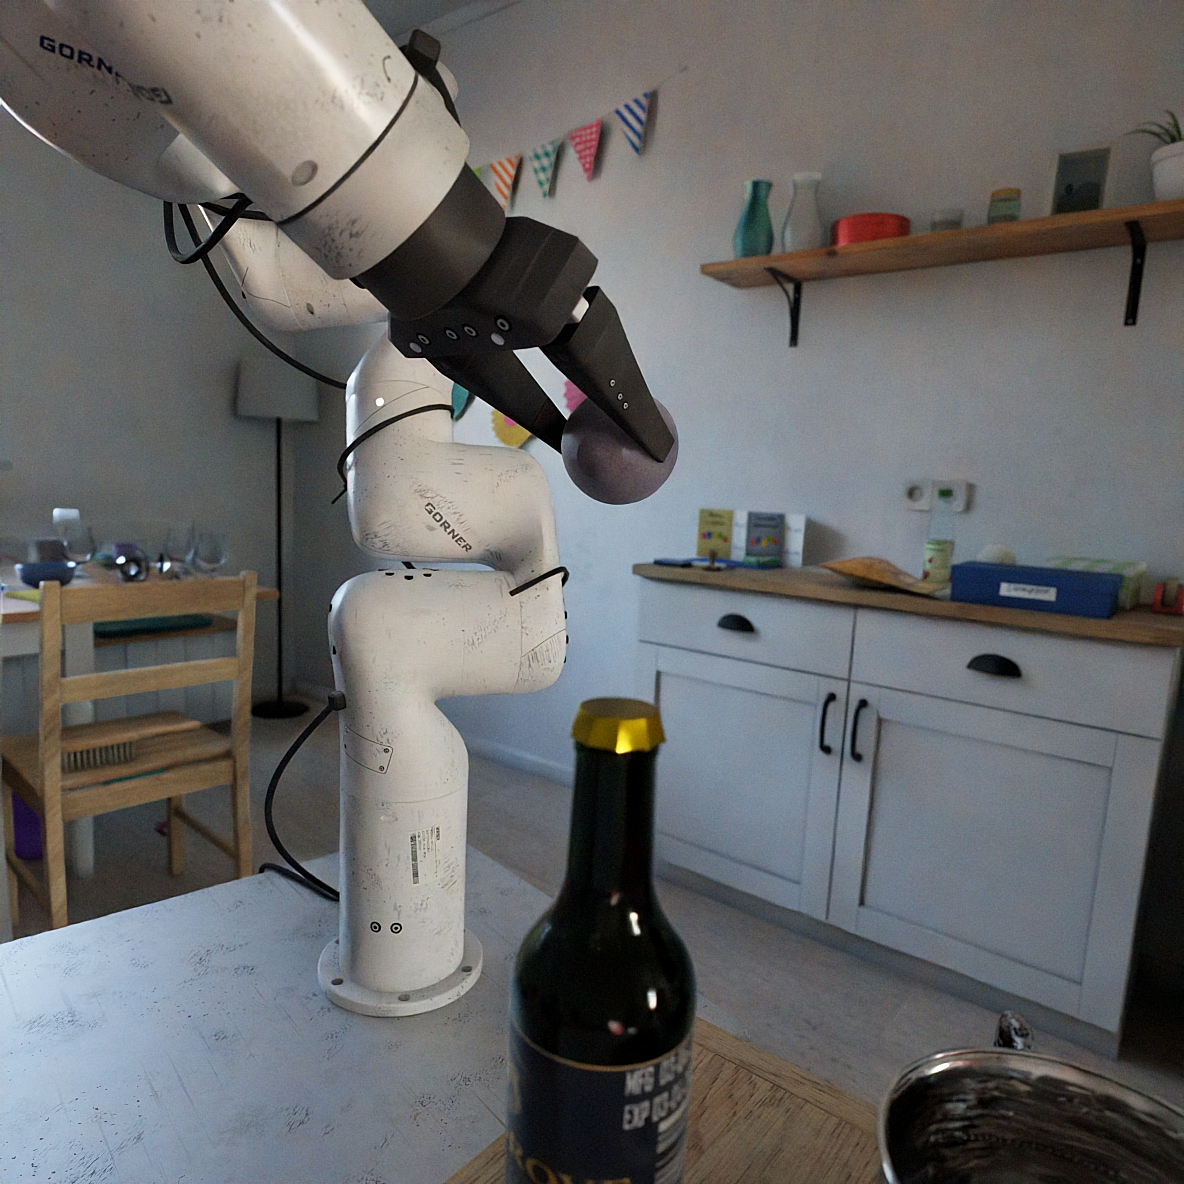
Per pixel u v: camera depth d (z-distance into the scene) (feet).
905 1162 0.888
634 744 0.730
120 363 10.900
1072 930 5.500
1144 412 6.161
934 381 7.055
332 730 11.702
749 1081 1.218
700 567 7.294
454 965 2.088
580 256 1.059
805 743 6.574
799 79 7.564
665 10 8.352
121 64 0.844
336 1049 1.835
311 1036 1.873
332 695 1.915
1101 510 6.380
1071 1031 5.709
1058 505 6.557
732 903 7.311
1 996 1.958
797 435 7.853
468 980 2.057
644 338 8.824
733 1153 1.085
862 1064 5.407
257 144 0.885
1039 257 6.500
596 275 9.144
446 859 2.009
